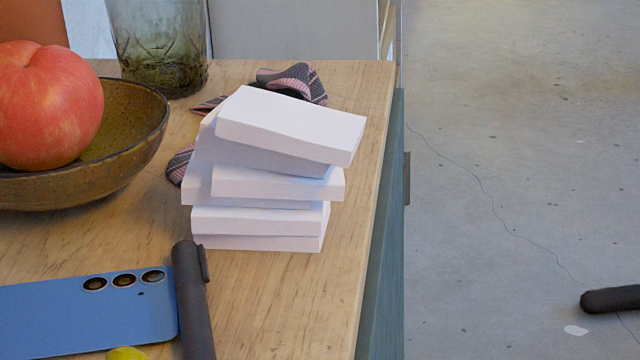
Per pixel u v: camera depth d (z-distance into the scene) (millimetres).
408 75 3067
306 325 465
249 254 526
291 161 496
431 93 2924
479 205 2284
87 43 1195
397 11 2686
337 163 481
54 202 536
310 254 524
